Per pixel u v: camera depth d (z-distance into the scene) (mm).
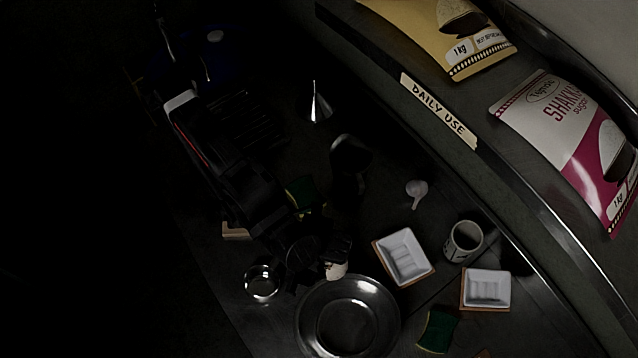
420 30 424
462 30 406
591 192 298
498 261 781
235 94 1079
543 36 416
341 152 920
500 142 362
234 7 1555
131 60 1966
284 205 516
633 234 287
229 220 781
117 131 2209
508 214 714
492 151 362
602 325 538
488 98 396
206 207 907
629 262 272
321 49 1060
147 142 1032
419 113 831
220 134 522
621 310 257
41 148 1926
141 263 1724
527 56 436
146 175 2008
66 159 2122
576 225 303
